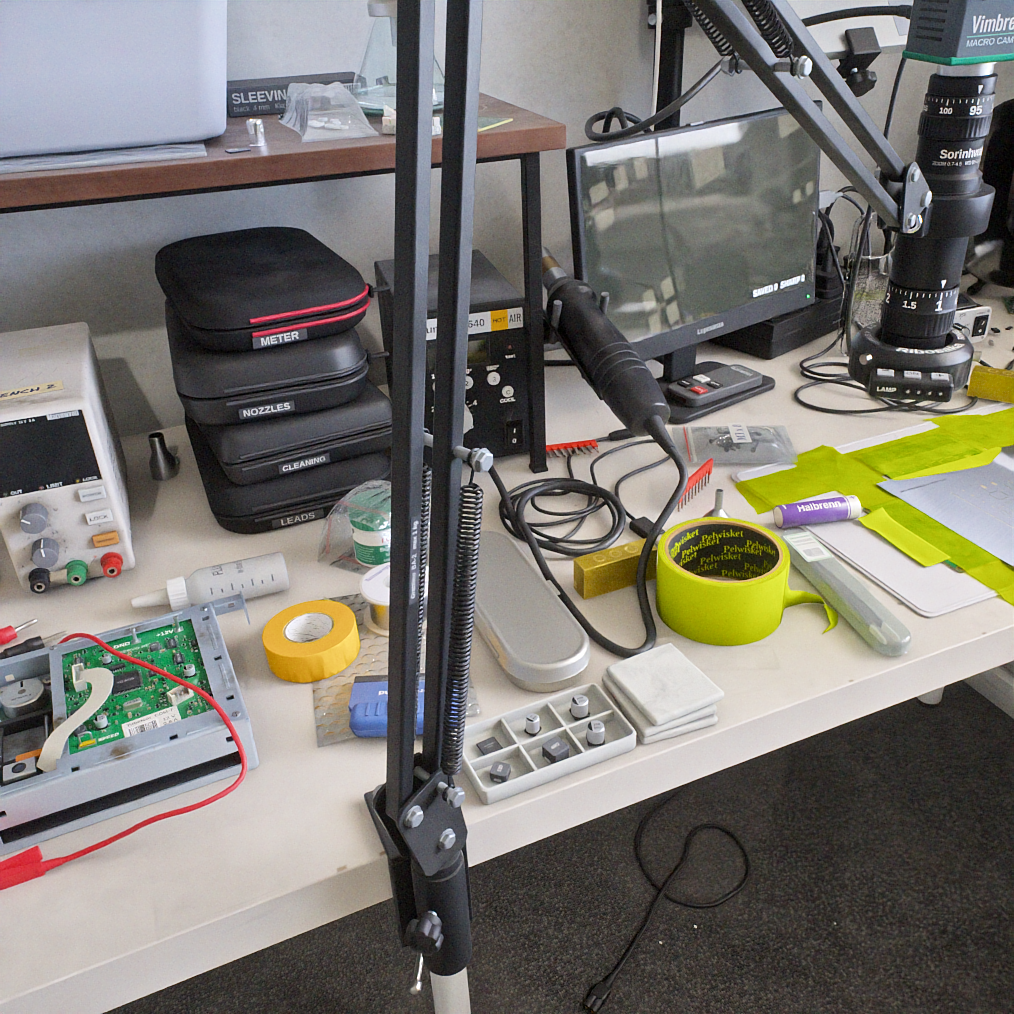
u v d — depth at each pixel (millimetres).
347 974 1249
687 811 1453
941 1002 1189
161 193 652
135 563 757
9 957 465
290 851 510
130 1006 1228
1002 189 1115
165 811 538
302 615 652
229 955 492
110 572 717
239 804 539
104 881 500
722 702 593
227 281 757
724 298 944
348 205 974
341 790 545
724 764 589
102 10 622
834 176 1198
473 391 830
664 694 574
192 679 579
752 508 790
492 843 535
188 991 1241
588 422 943
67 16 618
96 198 635
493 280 857
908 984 1210
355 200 975
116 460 795
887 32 845
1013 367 1011
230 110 801
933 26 658
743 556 690
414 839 449
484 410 842
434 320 790
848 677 609
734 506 794
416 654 413
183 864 506
